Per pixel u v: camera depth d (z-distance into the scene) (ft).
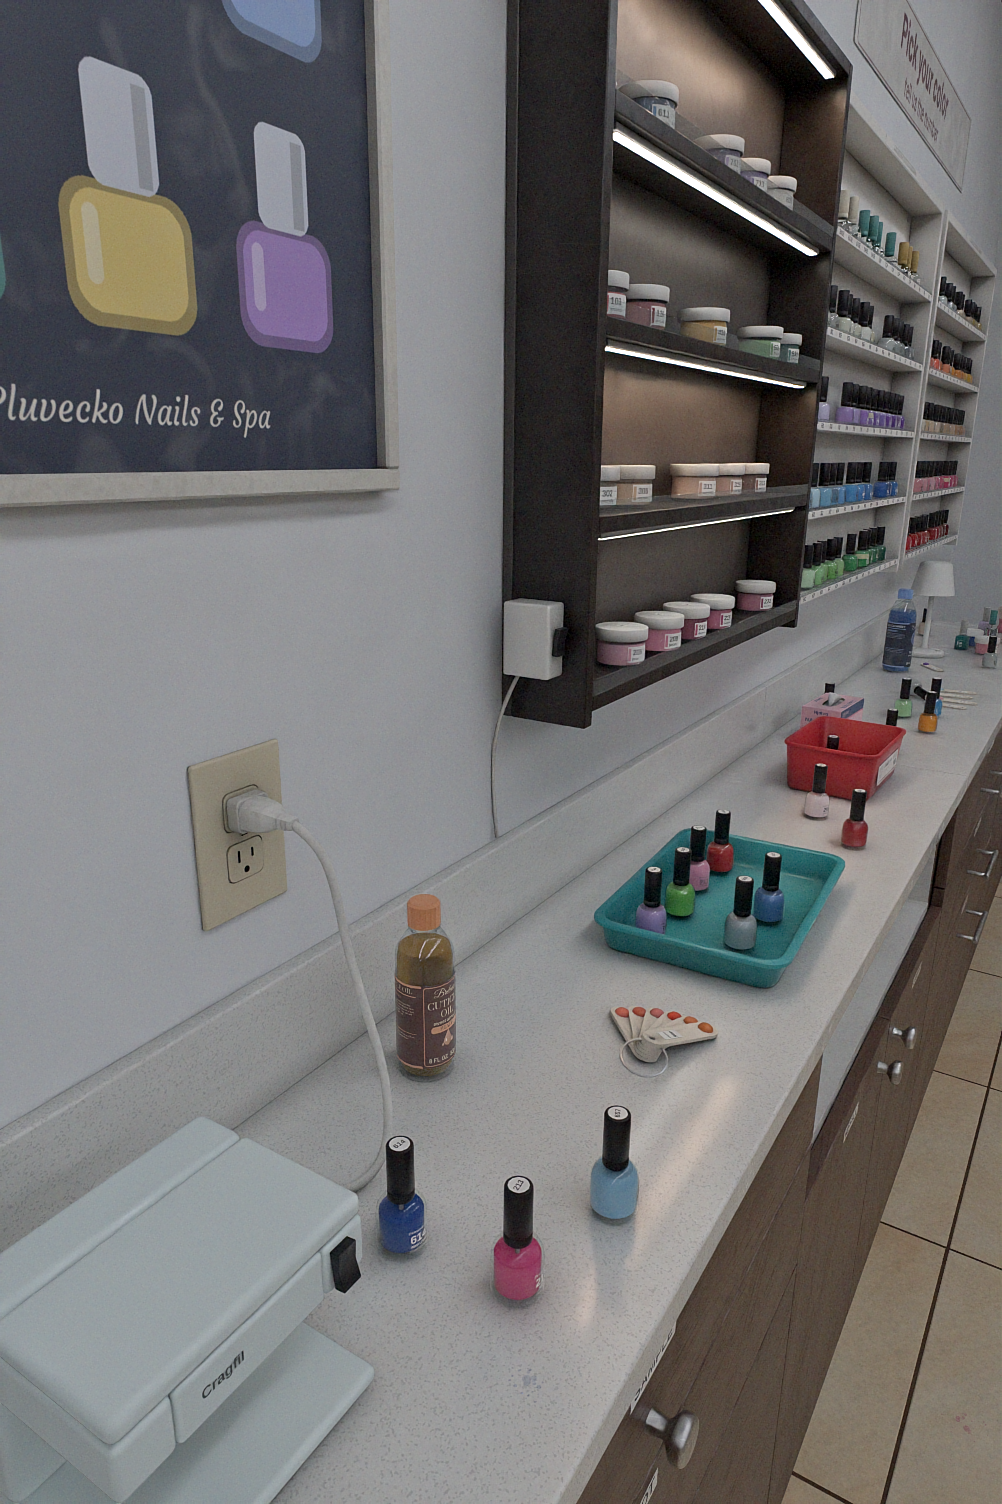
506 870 3.309
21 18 1.559
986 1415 4.578
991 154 8.835
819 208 4.338
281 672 2.330
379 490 2.440
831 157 4.263
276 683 2.322
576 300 2.720
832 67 4.053
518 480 2.960
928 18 6.246
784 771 5.093
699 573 4.394
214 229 1.934
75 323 1.722
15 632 1.749
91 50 1.664
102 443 1.806
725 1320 2.460
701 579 4.427
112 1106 2.043
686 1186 2.205
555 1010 2.895
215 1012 2.276
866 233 5.335
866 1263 5.433
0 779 1.772
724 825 3.753
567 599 2.972
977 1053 7.350
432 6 2.383
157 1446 1.301
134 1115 2.098
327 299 2.222
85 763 1.916
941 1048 7.408
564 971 3.113
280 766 2.381
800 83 4.244
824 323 4.447
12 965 1.856
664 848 3.792
